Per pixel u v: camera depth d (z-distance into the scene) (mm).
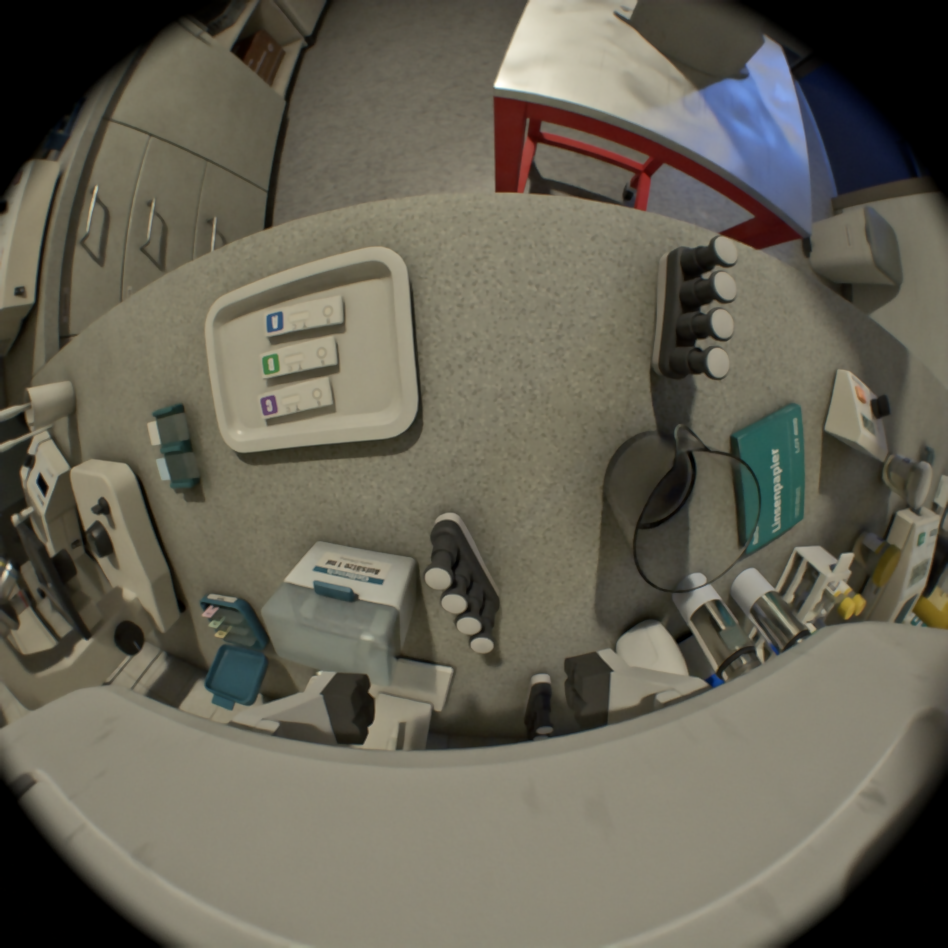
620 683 71
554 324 200
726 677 174
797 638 170
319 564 244
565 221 170
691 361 154
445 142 730
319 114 641
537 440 231
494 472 242
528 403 222
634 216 162
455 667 330
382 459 244
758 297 170
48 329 192
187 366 219
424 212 173
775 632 194
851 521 233
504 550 267
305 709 66
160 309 195
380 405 226
